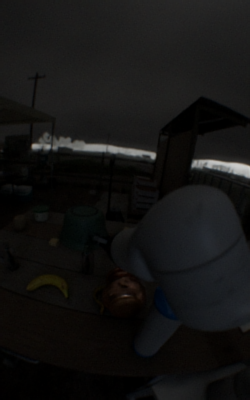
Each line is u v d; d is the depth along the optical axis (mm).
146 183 2932
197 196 69
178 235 66
